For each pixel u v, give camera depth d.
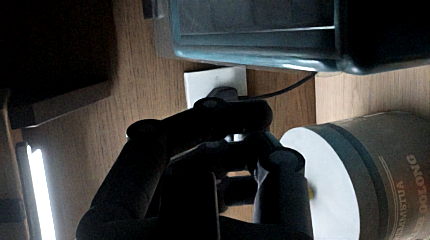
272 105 0.591
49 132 0.483
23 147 0.347
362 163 0.390
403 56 0.187
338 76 0.565
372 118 0.450
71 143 0.494
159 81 0.522
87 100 0.431
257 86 0.577
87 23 0.480
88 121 0.497
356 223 0.382
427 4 0.186
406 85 0.466
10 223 0.338
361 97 0.532
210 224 0.094
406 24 0.184
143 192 0.150
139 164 0.157
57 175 0.494
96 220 0.133
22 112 0.347
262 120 0.192
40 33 0.463
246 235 0.120
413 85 0.458
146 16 0.398
